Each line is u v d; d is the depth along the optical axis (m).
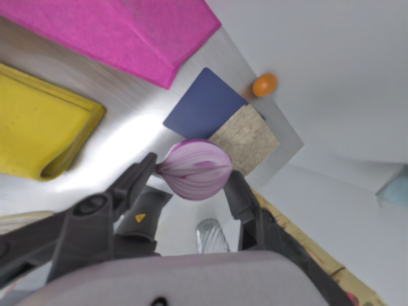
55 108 0.139
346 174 0.315
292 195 0.425
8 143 0.128
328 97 0.175
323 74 0.154
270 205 0.167
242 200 0.076
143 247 0.125
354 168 0.273
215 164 0.098
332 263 0.096
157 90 0.183
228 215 0.304
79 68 0.151
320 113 0.207
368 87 0.136
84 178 0.185
